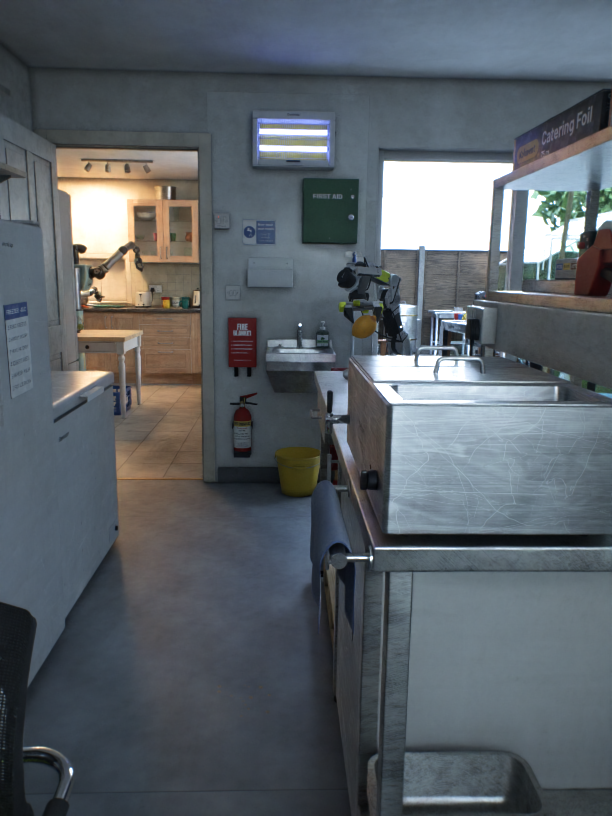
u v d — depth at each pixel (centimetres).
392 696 107.0
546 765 149.4
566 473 99.4
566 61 357.5
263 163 384.1
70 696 210.5
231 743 190.3
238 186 397.3
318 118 380.4
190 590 282.0
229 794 171.7
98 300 785.5
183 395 739.7
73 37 331.8
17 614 93.3
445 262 1160.1
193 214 793.4
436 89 391.1
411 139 395.8
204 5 289.9
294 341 414.2
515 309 151.2
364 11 293.8
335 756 185.8
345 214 389.8
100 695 211.2
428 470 98.6
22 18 308.4
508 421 97.6
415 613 141.5
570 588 141.6
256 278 396.1
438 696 145.3
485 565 100.1
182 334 793.6
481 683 145.1
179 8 293.6
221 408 422.0
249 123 391.0
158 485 422.0
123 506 383.0
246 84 387.1
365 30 316.2
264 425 425.0
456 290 1168.8
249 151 393.9
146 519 363.1
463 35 321.1
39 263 213.9
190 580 291.3
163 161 687.5
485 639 143.2
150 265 833.2
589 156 129.7
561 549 100.0
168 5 290.5
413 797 136.4
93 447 284.4
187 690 214.2
